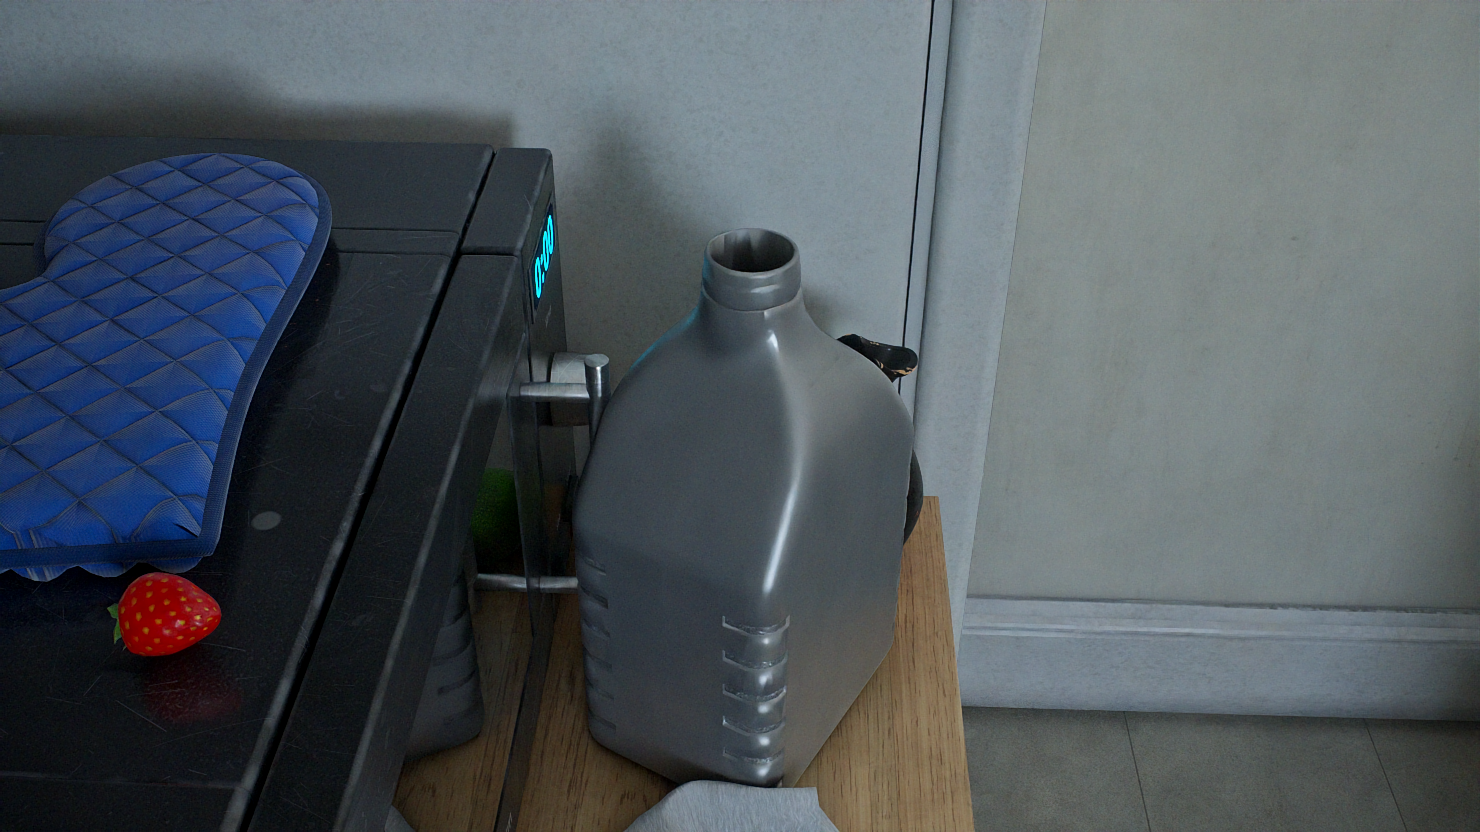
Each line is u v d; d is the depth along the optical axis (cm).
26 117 86.3
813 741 77.2
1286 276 162.2
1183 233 159.6
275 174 70.3
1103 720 200.4
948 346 93.3
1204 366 169.8
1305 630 191.9
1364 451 176.2
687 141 85.5
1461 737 198.0
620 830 75.8
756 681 69.2
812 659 72.7
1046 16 145.7
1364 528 183.4
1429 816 187.4
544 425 79.2
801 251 89.6
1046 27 146.3
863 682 81.8
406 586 51.7
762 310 65.3
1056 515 184.2
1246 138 152.6
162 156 77.7
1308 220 158.0
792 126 84.7
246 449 57.6
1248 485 180.1
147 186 69.3
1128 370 170.6
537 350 76.2
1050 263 162.5
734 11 80.7
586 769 79.0
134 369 57.2
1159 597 191.8
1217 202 157.2
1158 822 186.7
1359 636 191.6
